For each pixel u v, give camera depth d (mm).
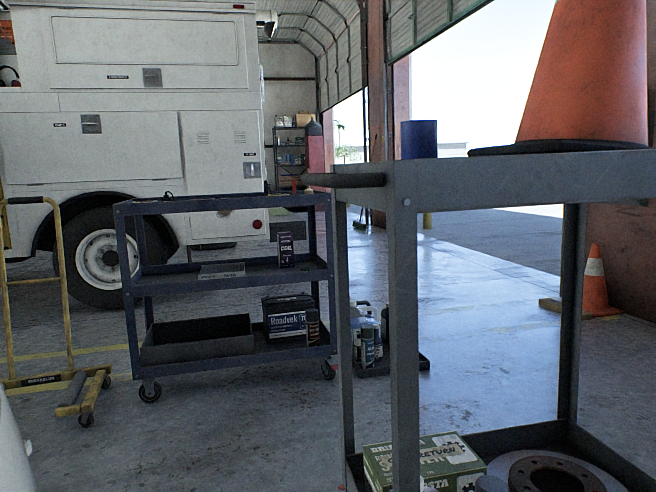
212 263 2519
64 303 2217
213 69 3466
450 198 760
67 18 3217
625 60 920
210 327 2519
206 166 3555
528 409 1948
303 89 11886
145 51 3350
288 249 2468
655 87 2763
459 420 1885
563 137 944
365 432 1827
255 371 2422
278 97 11780
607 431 1773
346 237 1191
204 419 1973
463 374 2291
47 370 2551
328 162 11649
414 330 779
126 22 3297
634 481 1205
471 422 1867
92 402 1930
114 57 3314
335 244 1162
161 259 3635
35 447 1824
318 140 10978
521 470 1227
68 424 1982
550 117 965
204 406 2082
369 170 860
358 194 942
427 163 742
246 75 3522
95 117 3339
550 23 1016
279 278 2142
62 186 3391
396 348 781
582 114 929
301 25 10062
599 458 1315
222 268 2444
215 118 3516
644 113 946
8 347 2149
